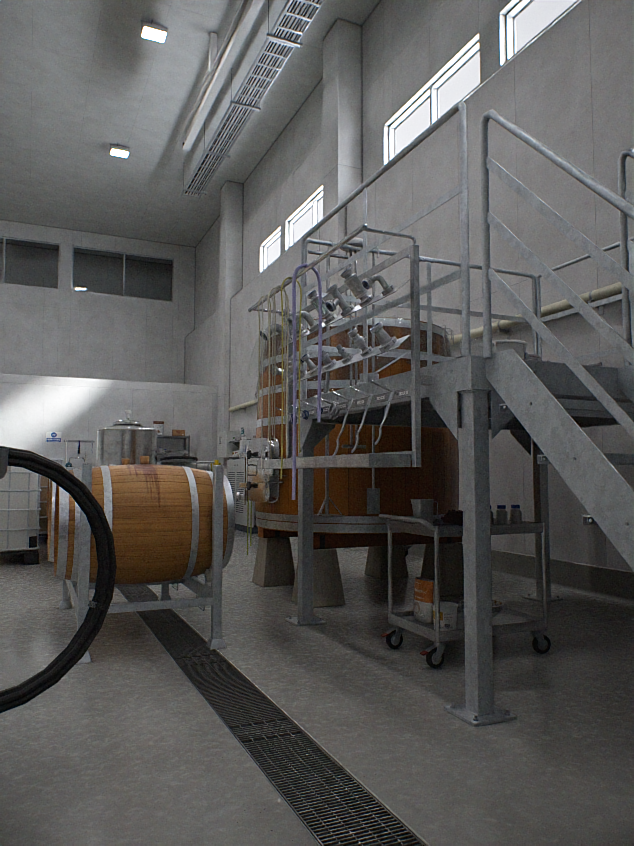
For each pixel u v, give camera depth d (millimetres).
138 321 19263
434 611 3450
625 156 3060
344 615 4537
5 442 13846
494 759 2250
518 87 6382
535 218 6106
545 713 2684
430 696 2886
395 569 6208
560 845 1729
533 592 5436
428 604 3587
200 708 2733
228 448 14259
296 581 5027
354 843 1750
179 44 10626
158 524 3646
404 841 1750
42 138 13615
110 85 11752
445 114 2964
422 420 4889
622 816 1876
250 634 3995
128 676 3163
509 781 2089
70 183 15724
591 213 5493
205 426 15608
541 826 1822
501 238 6541
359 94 10068
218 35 10406
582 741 2403
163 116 12768
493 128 6712
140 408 15024
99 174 15249
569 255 5703
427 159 7829
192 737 2432
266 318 13010
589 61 5566
